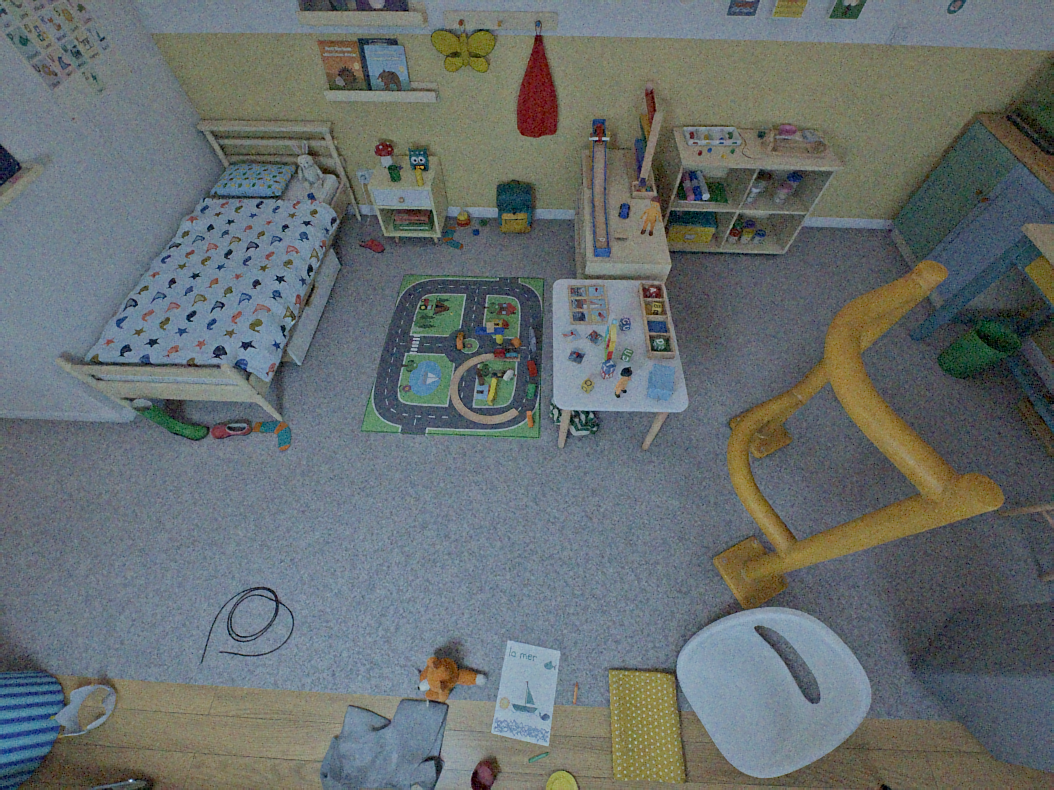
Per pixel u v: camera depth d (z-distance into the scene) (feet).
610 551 5.985
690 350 7.867
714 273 8.947
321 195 8.402
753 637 5.324
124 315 6.583
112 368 5.917
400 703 5.002
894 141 8.125
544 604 5.629
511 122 8.157
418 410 7.171
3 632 5.430
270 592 5.685
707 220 8.884
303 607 5.606
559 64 7.306
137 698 5.071
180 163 7.872
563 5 6.627
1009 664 4.171
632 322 6.157
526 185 8.935
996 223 7.189
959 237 7.841
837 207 9.373
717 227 9.197
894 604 5.615
